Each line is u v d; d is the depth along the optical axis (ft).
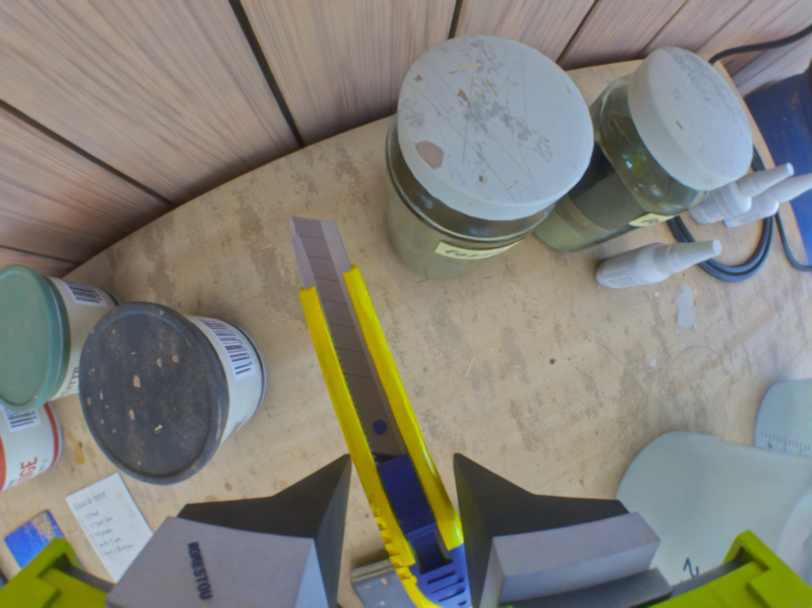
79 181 0.640
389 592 0.759
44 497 0.790
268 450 0.862
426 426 0.887
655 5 0.781
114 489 0.815
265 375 0.870
